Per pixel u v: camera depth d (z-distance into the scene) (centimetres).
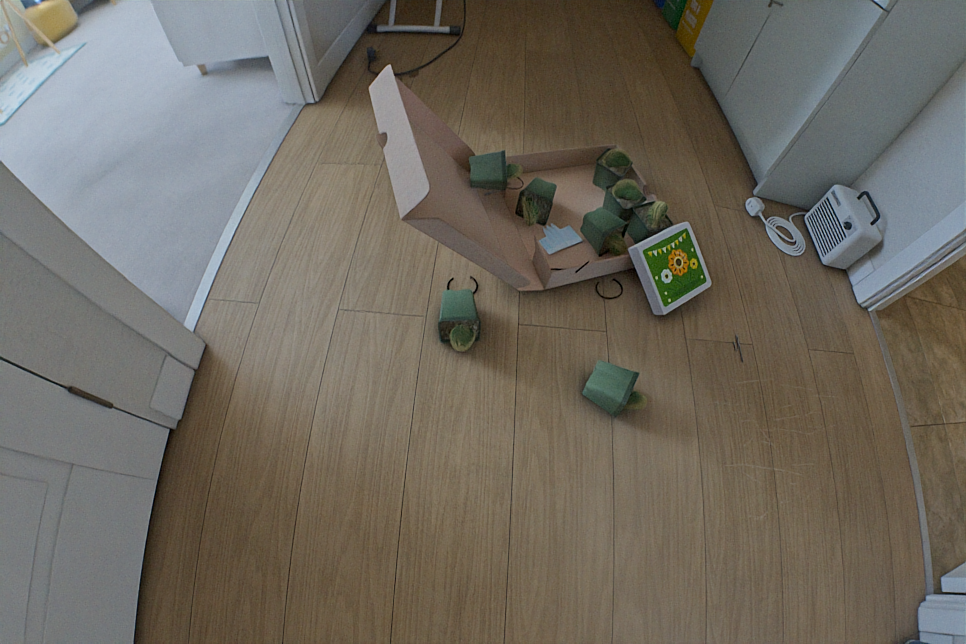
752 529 65.1
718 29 116.5
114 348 48.2
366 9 130.1
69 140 100.1
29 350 32.5
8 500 27.6
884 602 57.3
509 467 68.0
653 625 56.9
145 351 55.5
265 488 61.8
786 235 101.4
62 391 38.2
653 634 56.1
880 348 87.3
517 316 81.3
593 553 62.3
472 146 103.3
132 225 84.0
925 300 99.2
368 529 61.0
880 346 87.6
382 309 79.3
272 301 77.9
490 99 114.5
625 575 60.8
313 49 97.4
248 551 56.5
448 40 132.0
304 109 107.5
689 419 74.4
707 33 124.5
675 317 84.6
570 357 78.3
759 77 97.2
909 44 53.6
